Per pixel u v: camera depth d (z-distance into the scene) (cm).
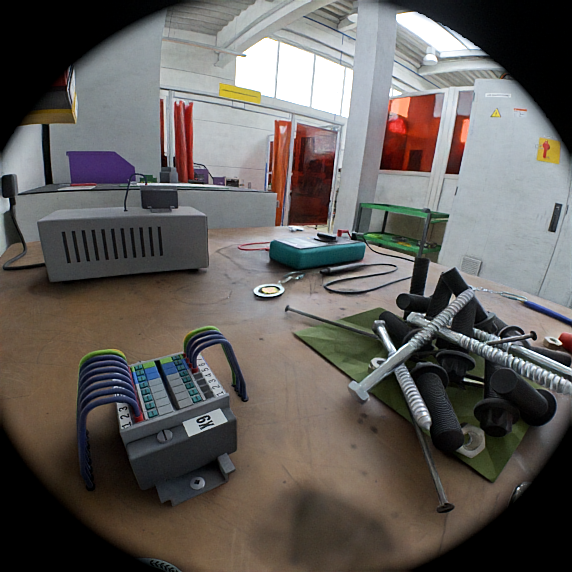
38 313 24.8
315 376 19.9
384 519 10.8
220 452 12.6
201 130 581.0
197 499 11.2
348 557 9.2
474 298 23.1
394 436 15.2
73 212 33.8
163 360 14.8
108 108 111.0
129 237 33.1
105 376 11.1
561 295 158.2
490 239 192.2
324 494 11.9
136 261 34.6
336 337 25.0
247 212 85.5
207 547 9.3
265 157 690.0
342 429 15.6
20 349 19.3
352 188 299.3
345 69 718.7
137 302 29.0
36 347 19.8
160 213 35.3
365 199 304.9
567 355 21.0
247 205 84.7
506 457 13.4
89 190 60.3
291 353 22.4
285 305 31.0
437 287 25.5
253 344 23.2
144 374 13.7
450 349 19.1
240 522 10.4
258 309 29.5
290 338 24.5
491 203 186.7
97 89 105.0
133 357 20.3
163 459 10.8
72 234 29.8
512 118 160.3
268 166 704.1
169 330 24.3
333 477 12.7
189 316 27.0
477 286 42.9
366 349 23.5
